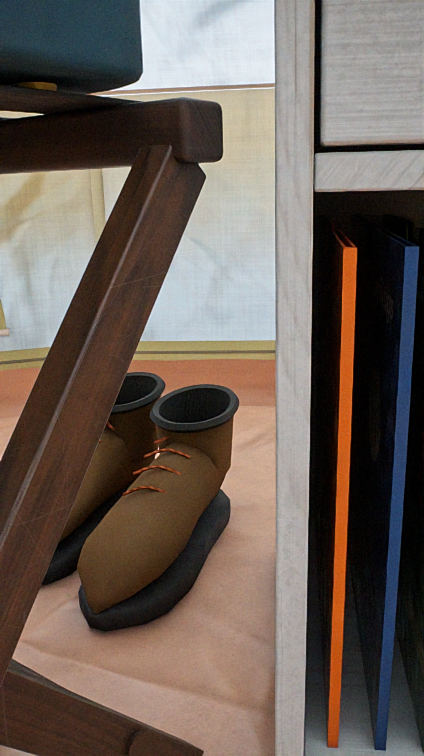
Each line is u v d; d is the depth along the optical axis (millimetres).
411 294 326
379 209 622
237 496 902
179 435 750
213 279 1230
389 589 376
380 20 283
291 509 357
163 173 322
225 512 814
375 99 293
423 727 408
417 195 614
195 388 840
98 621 630
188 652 603
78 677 575
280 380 336
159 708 537
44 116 370
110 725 389
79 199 1197
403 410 344
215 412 844
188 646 611
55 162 372
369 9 283
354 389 579
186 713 531
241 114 1138
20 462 283
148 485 703
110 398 313
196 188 346
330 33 287
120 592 624
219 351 1266
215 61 1070
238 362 1270
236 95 1129
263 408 1248
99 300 302
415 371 452
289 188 308
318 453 610
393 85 291
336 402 367
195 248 1217
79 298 309
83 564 644
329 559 420
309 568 611
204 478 742
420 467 431
